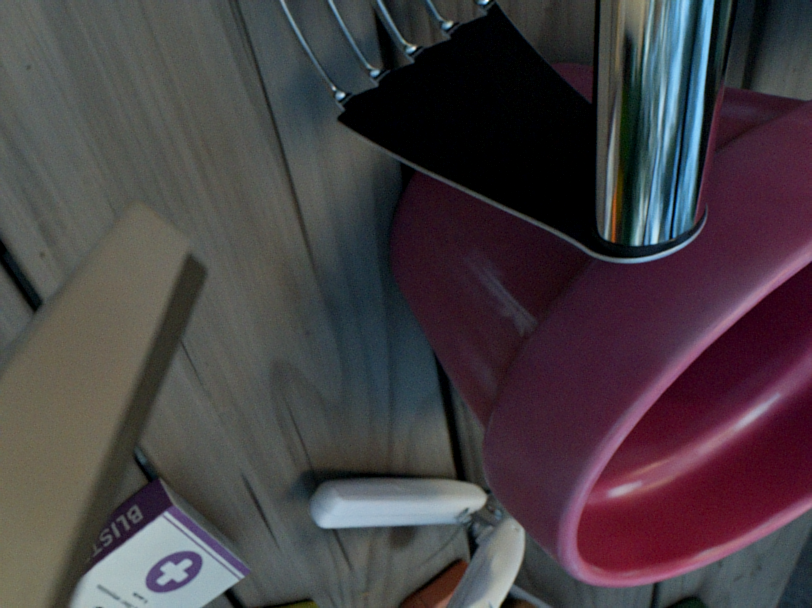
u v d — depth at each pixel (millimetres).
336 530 435
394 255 307
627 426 206
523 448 235
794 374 283
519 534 411
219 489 380
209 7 233
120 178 259
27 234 262
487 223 255
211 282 298
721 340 297
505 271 246
